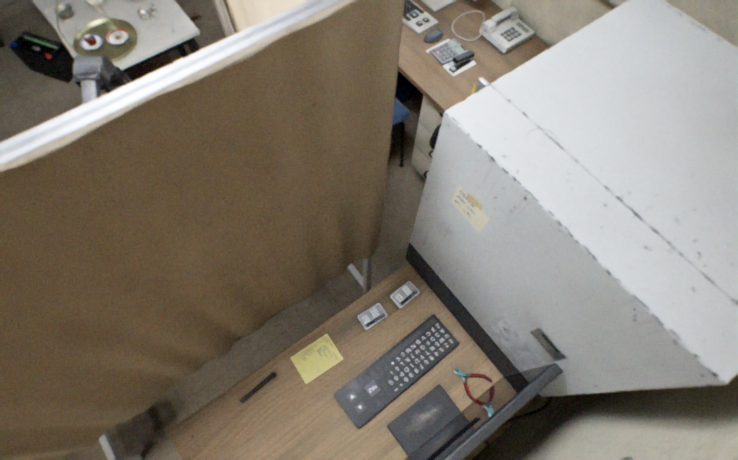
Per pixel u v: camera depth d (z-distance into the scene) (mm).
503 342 1045
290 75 538
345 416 1165
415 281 1326
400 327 1267
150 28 1861
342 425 1156
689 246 586
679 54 736
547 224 624
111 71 1156
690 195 620
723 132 667
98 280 616
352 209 1024
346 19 521
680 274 569
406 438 1131
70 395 842
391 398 1170
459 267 1007
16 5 2876
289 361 1224
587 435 913
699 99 695
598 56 733
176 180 562
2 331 577
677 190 623
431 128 1876
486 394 1026
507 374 1157
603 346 684
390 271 2175
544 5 1715
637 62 728
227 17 1316
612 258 578
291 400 1181
